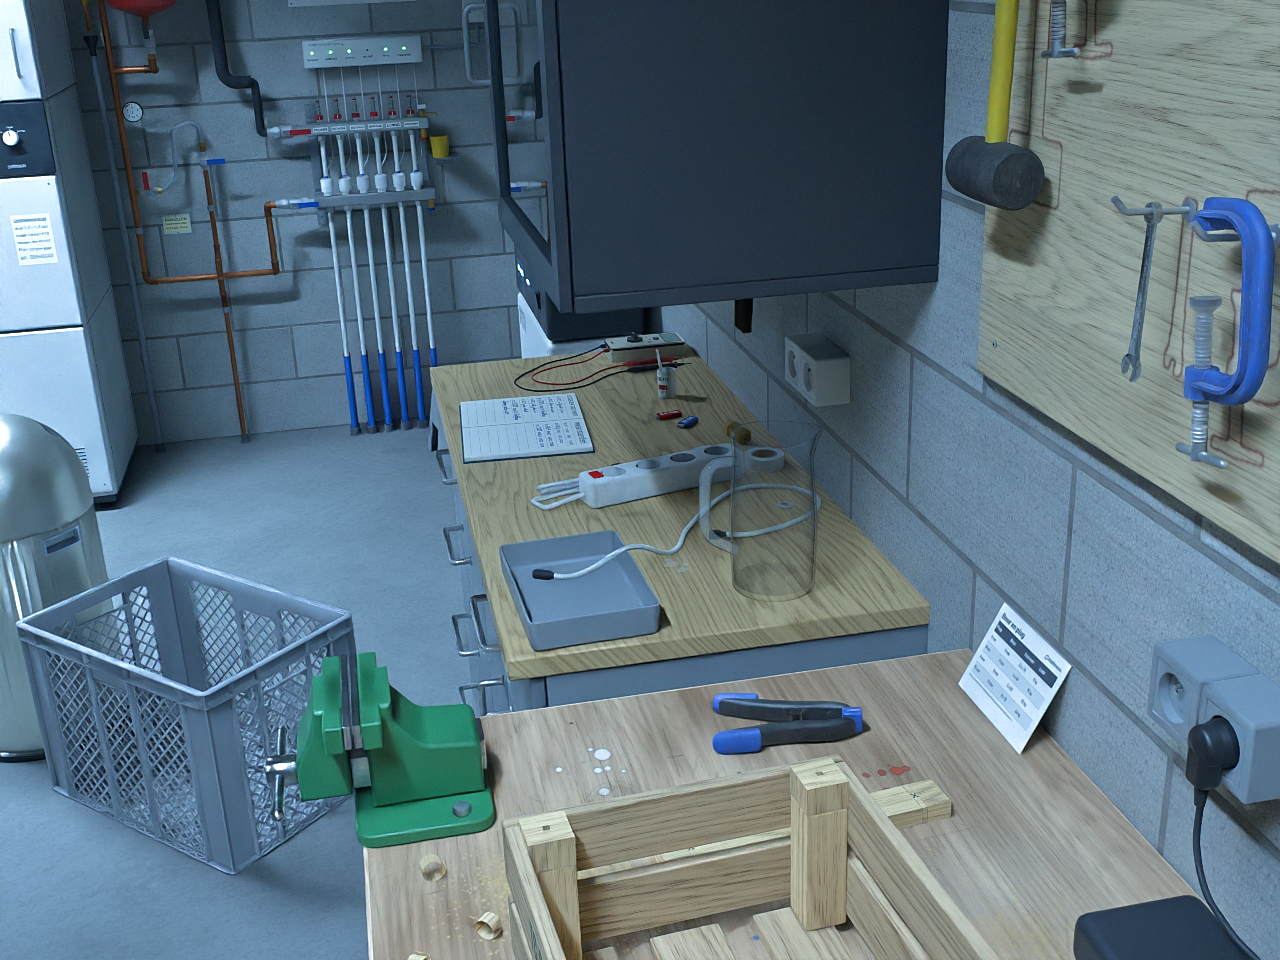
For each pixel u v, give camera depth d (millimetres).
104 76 4706
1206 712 1071
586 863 1114
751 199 1520
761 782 1135
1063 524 1370
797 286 1565
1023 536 1458
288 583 3993
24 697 3116
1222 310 1046
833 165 1526
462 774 1346
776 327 2244
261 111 4769
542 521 2021
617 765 1420
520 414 2449
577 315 3081
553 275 1541
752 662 1710
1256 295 946
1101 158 1189
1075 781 1362
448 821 1316
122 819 2925
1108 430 1227
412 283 5161
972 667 1532
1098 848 1263
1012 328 1387
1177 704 1126
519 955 1093
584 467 2220
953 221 1542
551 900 1073
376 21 4824
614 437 2348
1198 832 1075
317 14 4777
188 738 2675
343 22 4803
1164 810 1243
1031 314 1344
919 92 1517
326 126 4819
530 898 1001
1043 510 1408
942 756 1412
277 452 5036
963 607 1632
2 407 4366
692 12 1439
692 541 1935
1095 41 1177
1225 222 971
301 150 4919
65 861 2804
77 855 2821
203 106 4803
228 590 3097
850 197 1542
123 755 2849
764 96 1484
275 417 5227
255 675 2705
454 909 1218
